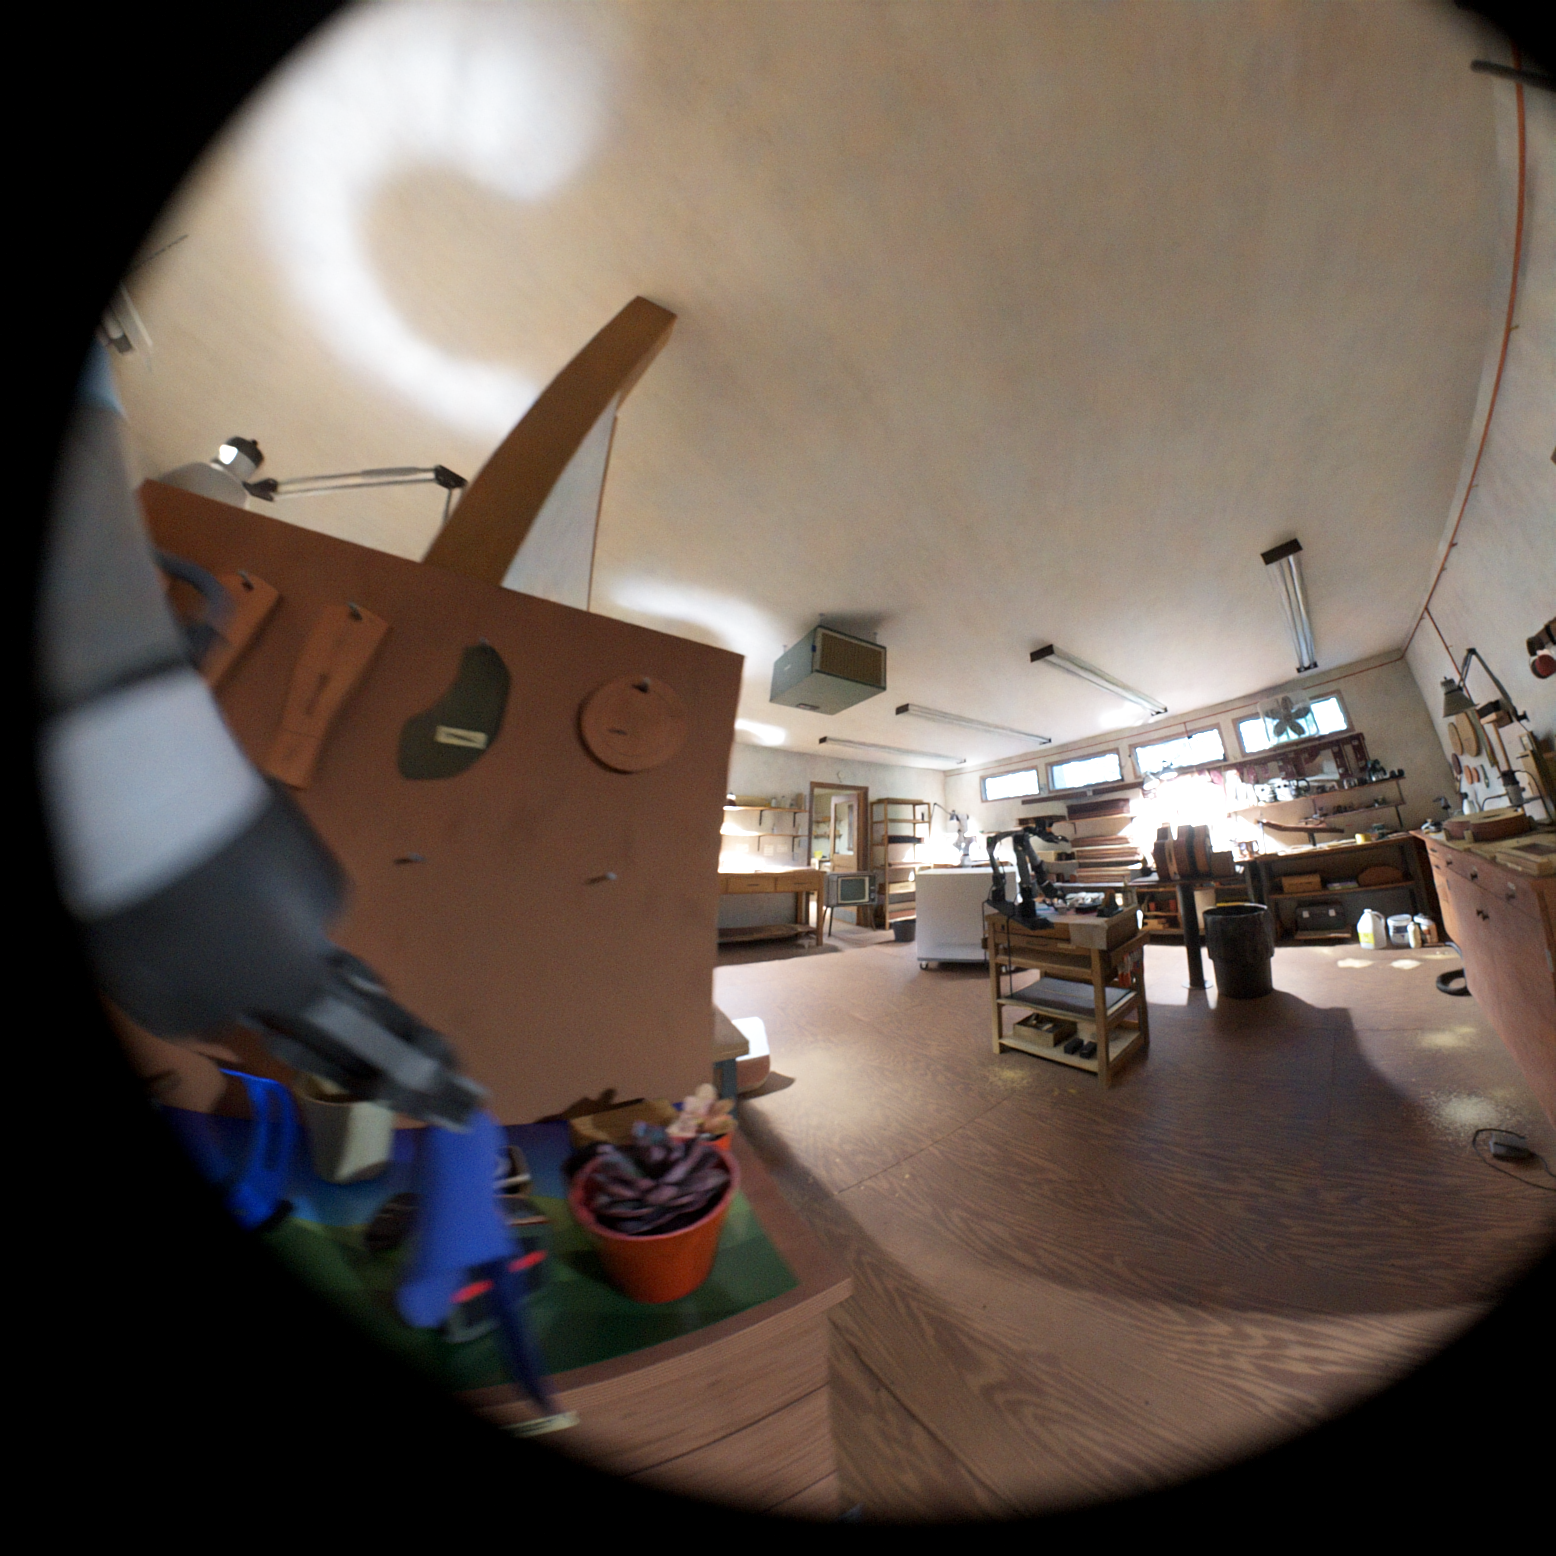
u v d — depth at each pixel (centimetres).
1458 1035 89.4
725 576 194.4
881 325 94.0
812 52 40.5
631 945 41.6
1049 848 537.1
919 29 37.8
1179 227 66.7
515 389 94.4
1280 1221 52.8
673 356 96.0
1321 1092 96.0
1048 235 72.5
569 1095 30.1
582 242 64.8
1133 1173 86.2
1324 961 210.6
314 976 5.6
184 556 17.9
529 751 41.9
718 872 51.9
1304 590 204.4
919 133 54.6
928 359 103.3
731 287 81.5
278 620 25.4
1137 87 43.2
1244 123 44.3
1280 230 61.7
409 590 36.6
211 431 62.4
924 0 33.4
